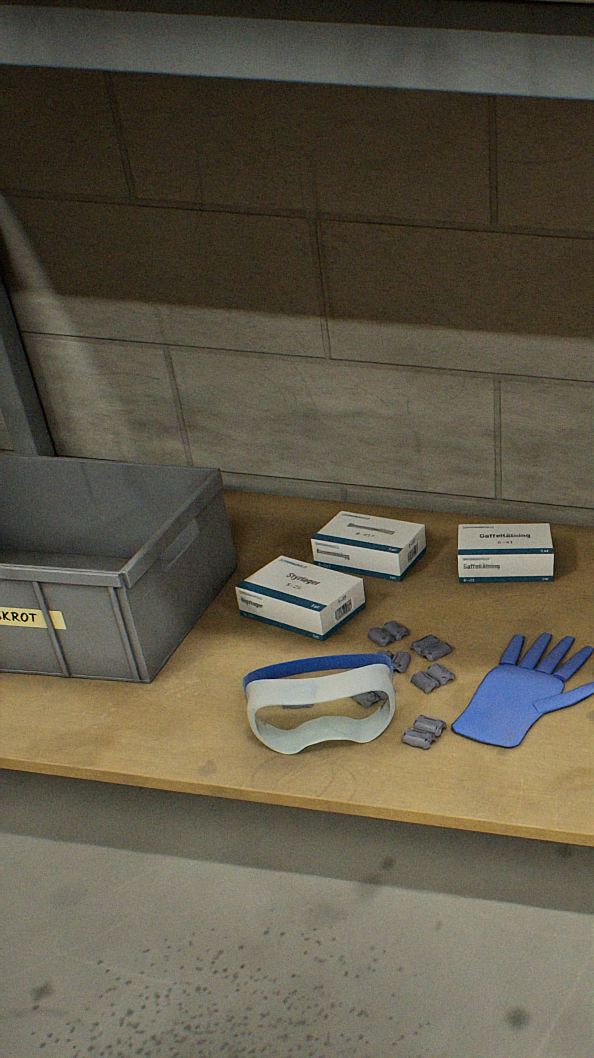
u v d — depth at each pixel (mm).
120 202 1314
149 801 1207
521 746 1051
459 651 1193
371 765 1016
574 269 1281
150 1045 936
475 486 1484
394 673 1150
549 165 1213
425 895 1102
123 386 1471
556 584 1335
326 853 1149
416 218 1272
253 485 1538
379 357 1388
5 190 1327
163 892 1091
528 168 1219
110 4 591
